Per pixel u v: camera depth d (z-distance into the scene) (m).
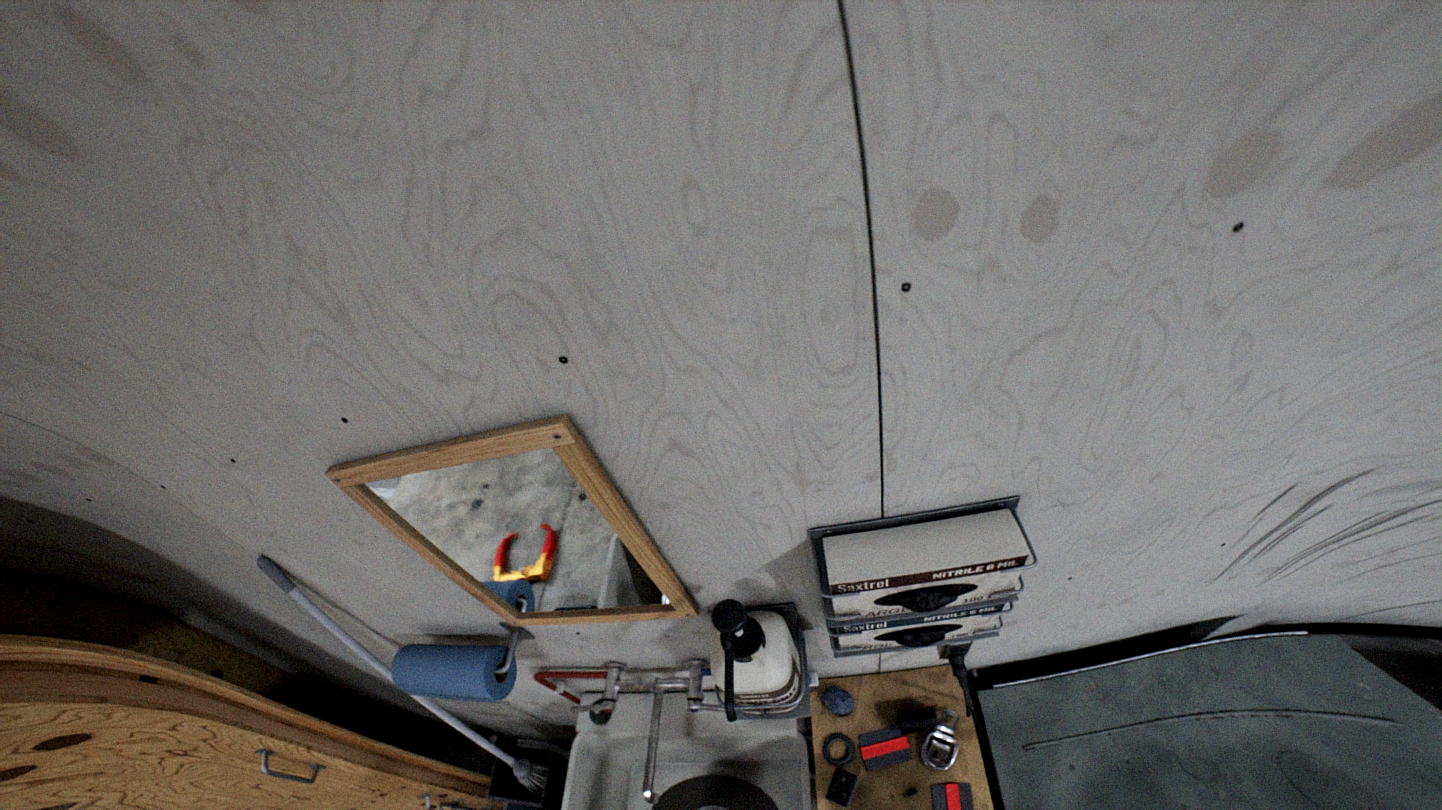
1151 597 0.750
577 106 0.270
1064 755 0.744
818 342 0.391
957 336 0.377
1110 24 0.208
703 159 0.293
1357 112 0.230
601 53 0.248
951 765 0.805
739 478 0.522
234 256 0.338
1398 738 0.625
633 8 0.230
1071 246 0.311
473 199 0.314
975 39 0.226
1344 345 0.343
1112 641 0.917
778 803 1.120
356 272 0.355
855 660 0.944
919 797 0.791
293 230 0.325
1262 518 0.557
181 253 0.333
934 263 0.333
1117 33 0.210
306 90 0.251
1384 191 0.258
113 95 0.250
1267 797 0.609
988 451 0.475
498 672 0.836
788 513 0.566
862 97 0.258
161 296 0.366
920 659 0.942
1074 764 0.726
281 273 0.353
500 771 1.396
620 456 0.505
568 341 0.401
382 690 1.563
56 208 0.306
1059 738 0.769
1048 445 0.464
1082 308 0.347
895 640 0.661
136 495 0.666
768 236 0.328
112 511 0.722
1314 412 0.404
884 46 0.236
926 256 0.330
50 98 0.254
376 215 0.320
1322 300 0.314
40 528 0.802
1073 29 0.213
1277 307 0.321
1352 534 0.579
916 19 0.223
